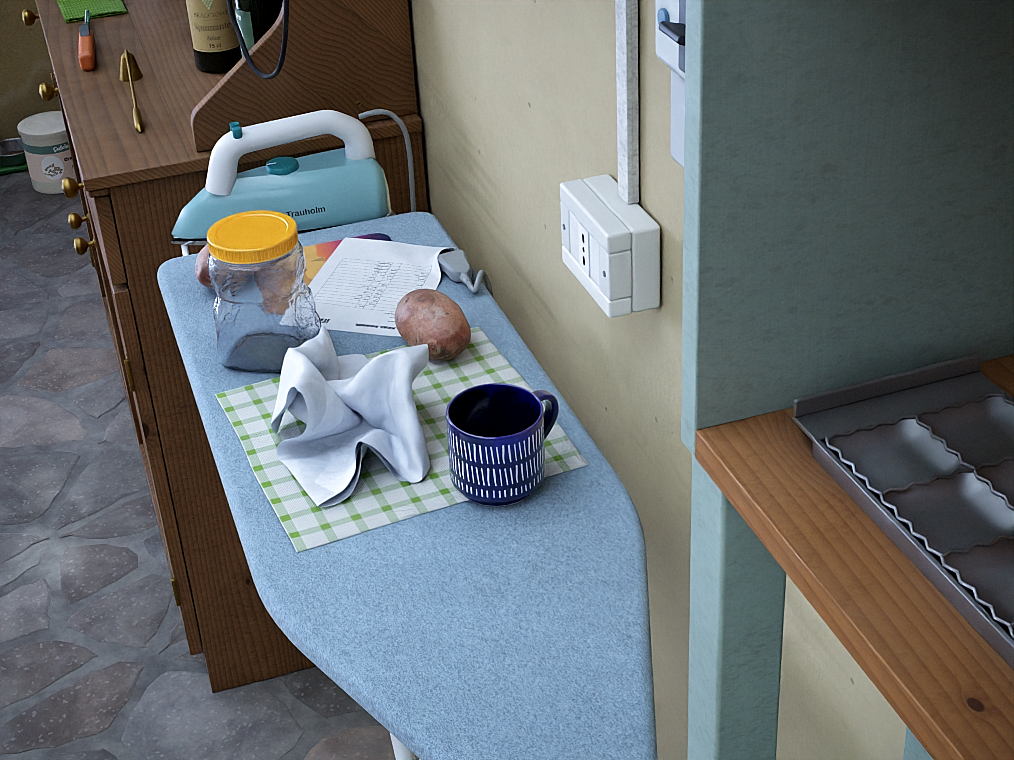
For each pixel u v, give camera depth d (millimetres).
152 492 2705
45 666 2556
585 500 1421
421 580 1337
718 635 845
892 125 745
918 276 797
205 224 1928
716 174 727
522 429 1457
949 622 667
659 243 1354
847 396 789
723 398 796
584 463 1469
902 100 740
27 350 3435
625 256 1348
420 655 1258
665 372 1419
